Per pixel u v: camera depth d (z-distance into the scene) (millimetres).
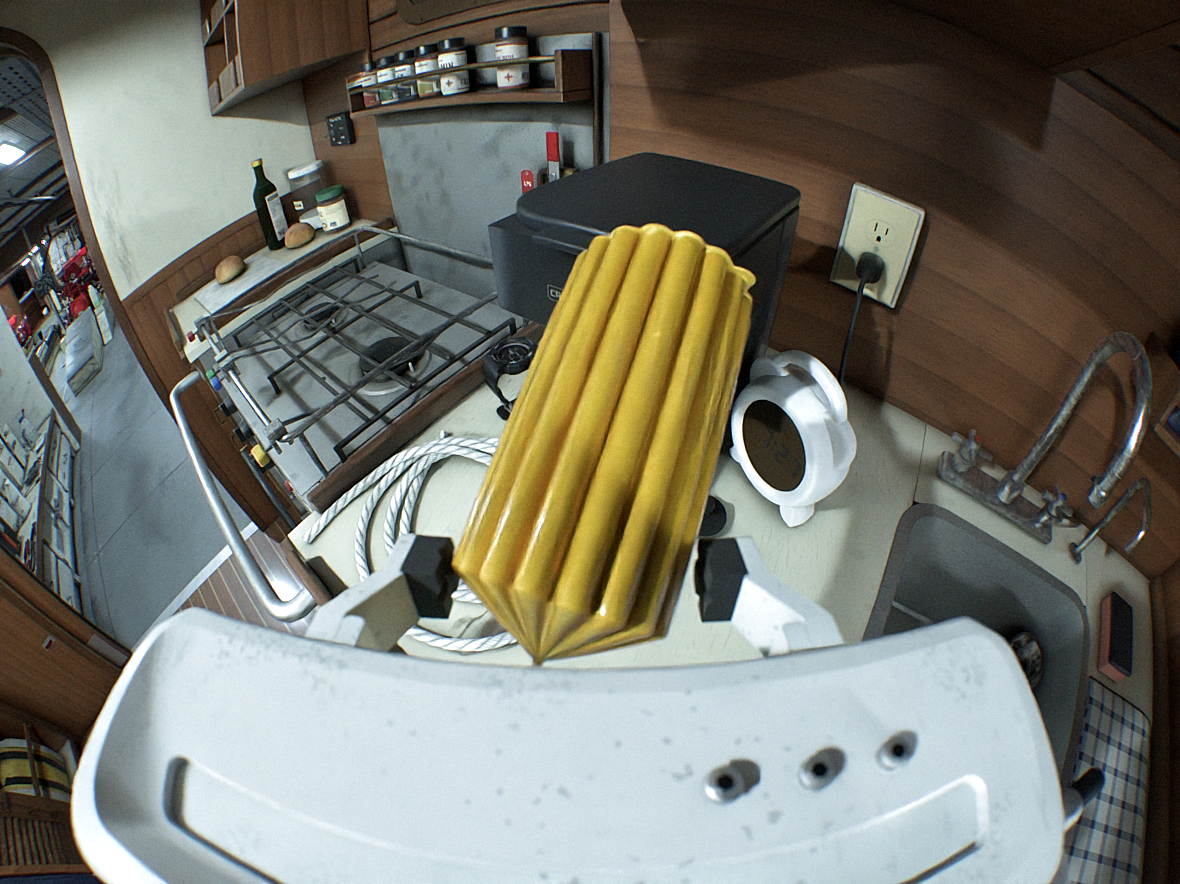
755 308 338
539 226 270
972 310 381
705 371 124
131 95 390
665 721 64
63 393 2229
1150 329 187
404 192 873
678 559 112
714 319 127
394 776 52
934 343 438
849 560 381
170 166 631
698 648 336
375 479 446
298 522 1447
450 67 508
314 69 678
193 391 1000
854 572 372
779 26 314
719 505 415
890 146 338
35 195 953
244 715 55
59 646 571
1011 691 52
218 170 769
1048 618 333
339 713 61
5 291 1764
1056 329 305
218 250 896
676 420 112
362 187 956
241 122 743
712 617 113
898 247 383
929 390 476
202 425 1065
